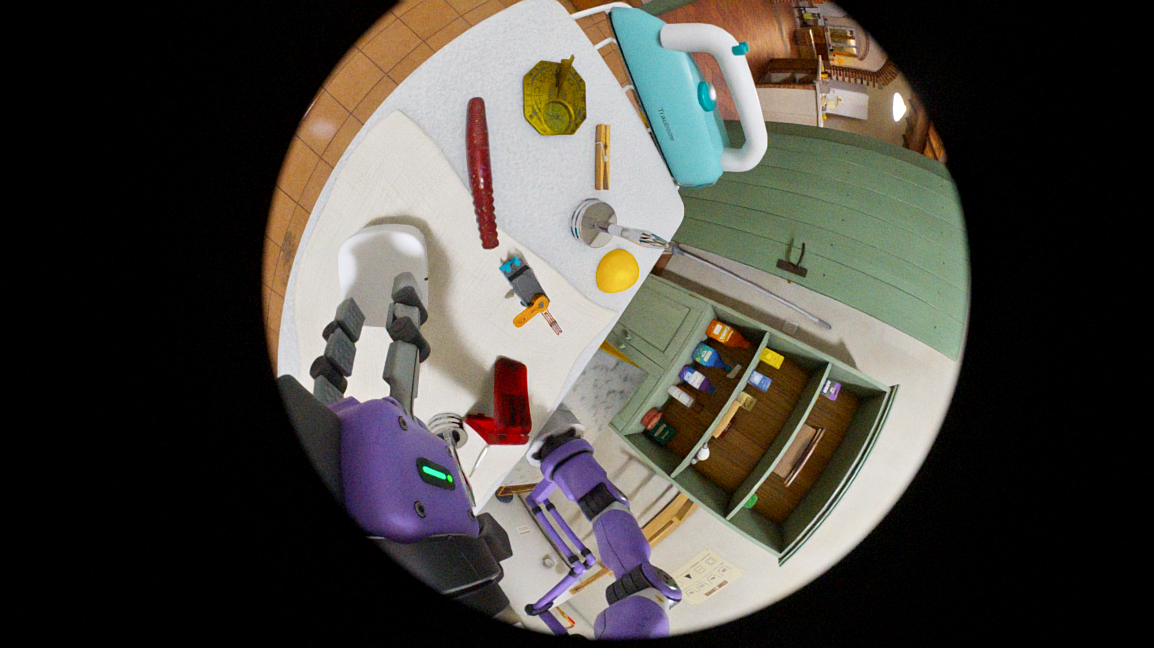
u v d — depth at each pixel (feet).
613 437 4.464
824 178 2.943
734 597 1.326
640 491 3.558
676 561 2.353
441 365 0.611
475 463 0.815
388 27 0.795
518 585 1.792
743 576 1.599
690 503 2.619
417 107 0.337
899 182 1.885
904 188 1.813
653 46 0.575
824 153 2.985
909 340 2.011
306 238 0.232
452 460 0.174
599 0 1.932
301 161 0.816
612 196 0.857
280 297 0.936
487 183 0.496
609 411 1.941
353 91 0.987
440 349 0.597
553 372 0.969
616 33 0.584
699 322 3.675
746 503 2.171
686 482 2.711
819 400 2.757
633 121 0.781
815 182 3.053
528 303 0.629
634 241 0.643
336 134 1.085
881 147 2.258
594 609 1.961
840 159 2.749
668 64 0.617
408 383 0.190
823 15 9.335
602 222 0.746
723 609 1.195
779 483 2.422
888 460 1.391
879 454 1.578
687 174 1.020
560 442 1.269
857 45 9.562
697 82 0.668
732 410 2.994
